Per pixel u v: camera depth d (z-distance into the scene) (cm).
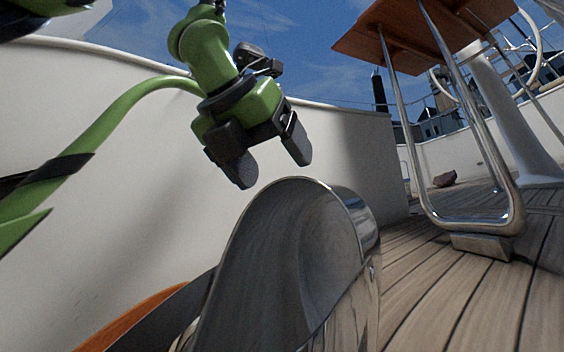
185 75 50.5
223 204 37.4
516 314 19.1
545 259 25.3
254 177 19.9
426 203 37.9
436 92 243.8
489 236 27.4
